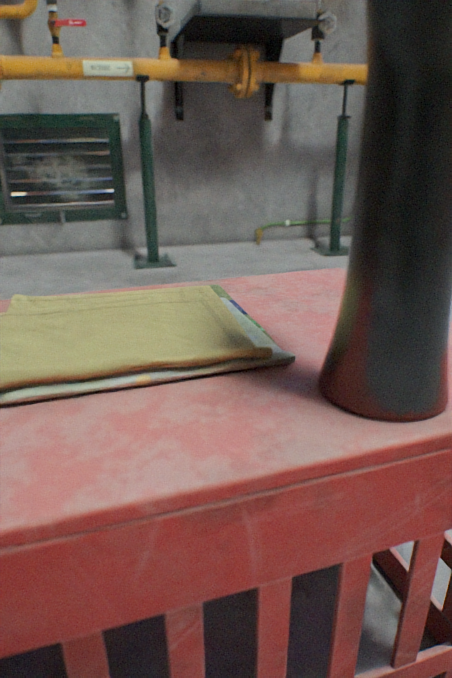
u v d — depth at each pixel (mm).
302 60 1834
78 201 2004
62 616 212
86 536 201
